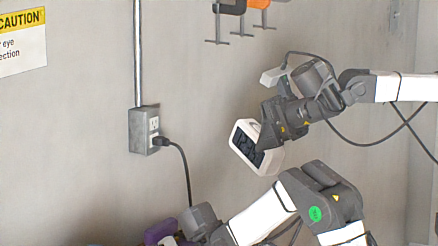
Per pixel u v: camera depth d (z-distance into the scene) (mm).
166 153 2417
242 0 2401
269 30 2770
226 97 2623
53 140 2047
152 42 2297
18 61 1922
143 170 2343
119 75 2207
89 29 2093
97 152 2181
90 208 2189
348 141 2091
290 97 2131
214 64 2546
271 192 1725
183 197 2514
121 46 2198
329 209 1617
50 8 1979
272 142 2117
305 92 2030
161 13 2310
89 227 2196
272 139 2115
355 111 3377
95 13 2102
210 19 2497
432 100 2072
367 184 3570
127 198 2304
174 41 2374
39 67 1975
